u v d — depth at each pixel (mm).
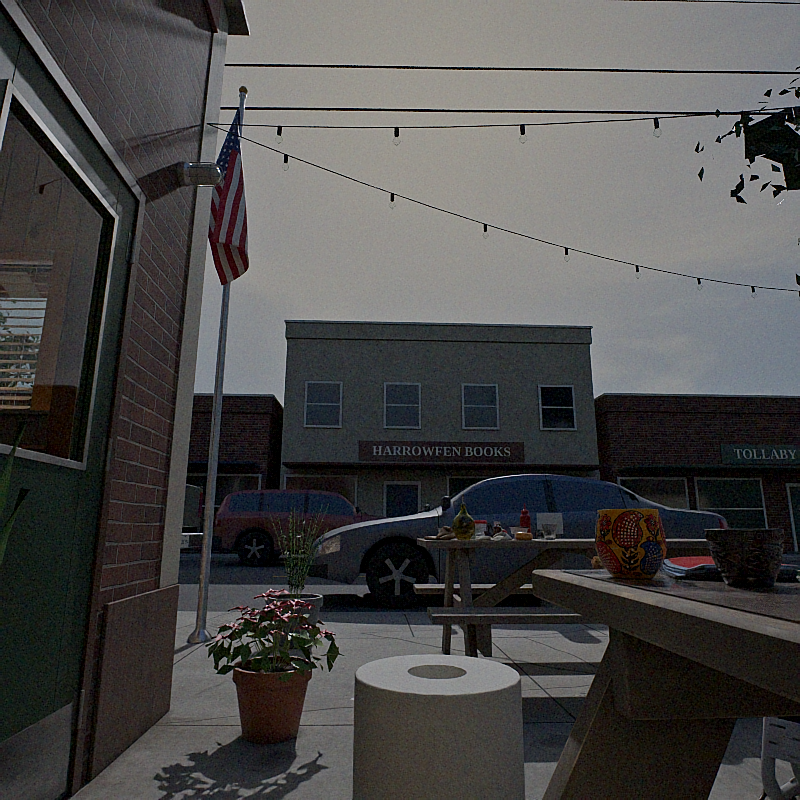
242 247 4556
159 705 2381
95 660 1854
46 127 1524
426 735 335
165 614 2448
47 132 1529
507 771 344
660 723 586
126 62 2014
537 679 3082
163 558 2452
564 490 6323
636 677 560
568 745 604
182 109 2615
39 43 1466
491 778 335
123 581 2066
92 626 1809
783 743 1586
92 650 1809
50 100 1544
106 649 1894
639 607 498
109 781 1790
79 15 1683
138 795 1699
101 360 1876
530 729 2303
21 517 1450
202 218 2939
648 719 552
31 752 1490
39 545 1531
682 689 559
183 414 2693
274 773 1873
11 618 1409
